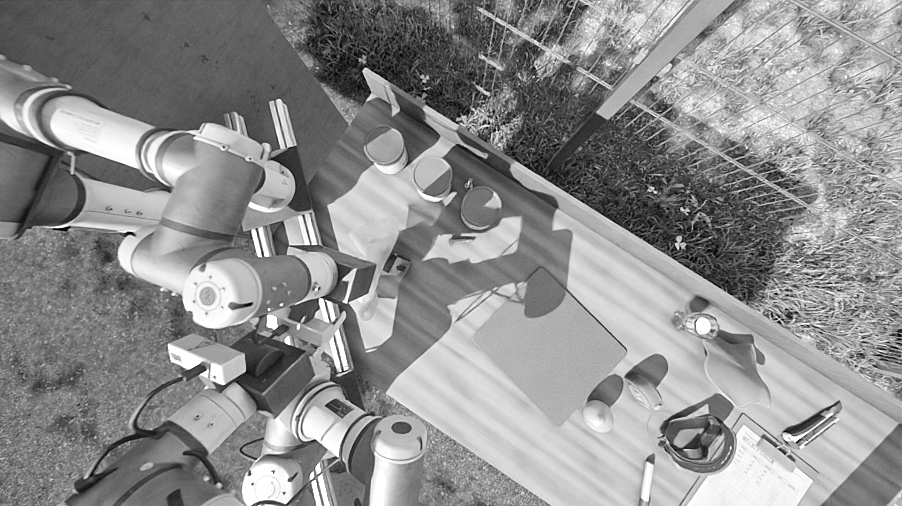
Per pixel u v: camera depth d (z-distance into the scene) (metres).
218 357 0.295
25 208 0.285
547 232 0.707
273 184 0.614
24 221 0.285
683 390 0.677
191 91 0.647
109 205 0.356
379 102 0.733
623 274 0.699
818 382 0.680
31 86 0.259
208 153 0.270
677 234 1.511
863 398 0.664
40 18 0.423
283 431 0.443
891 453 0.667
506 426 0.668
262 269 0.265
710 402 0.675
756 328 0.661
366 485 0.342
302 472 0.451
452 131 0.662
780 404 0.675
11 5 0.397
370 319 0.687
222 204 0.280
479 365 0.679
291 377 0.363
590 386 0.672
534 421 0.669
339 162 0.719
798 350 0.637
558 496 0.656
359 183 0.715
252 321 0.284
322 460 0.648
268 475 0.430
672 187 1.590
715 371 0.627
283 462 0.435
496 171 0.719
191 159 0.268
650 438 0.667
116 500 0.232
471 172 0.719
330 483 0.647
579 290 0.695
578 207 0.636
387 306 0.690
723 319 0.691
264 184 0.596
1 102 0.251
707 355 0.648
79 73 0.486
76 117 0.264
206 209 0.272
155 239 0.264
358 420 0.395
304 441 0.425
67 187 0.312
